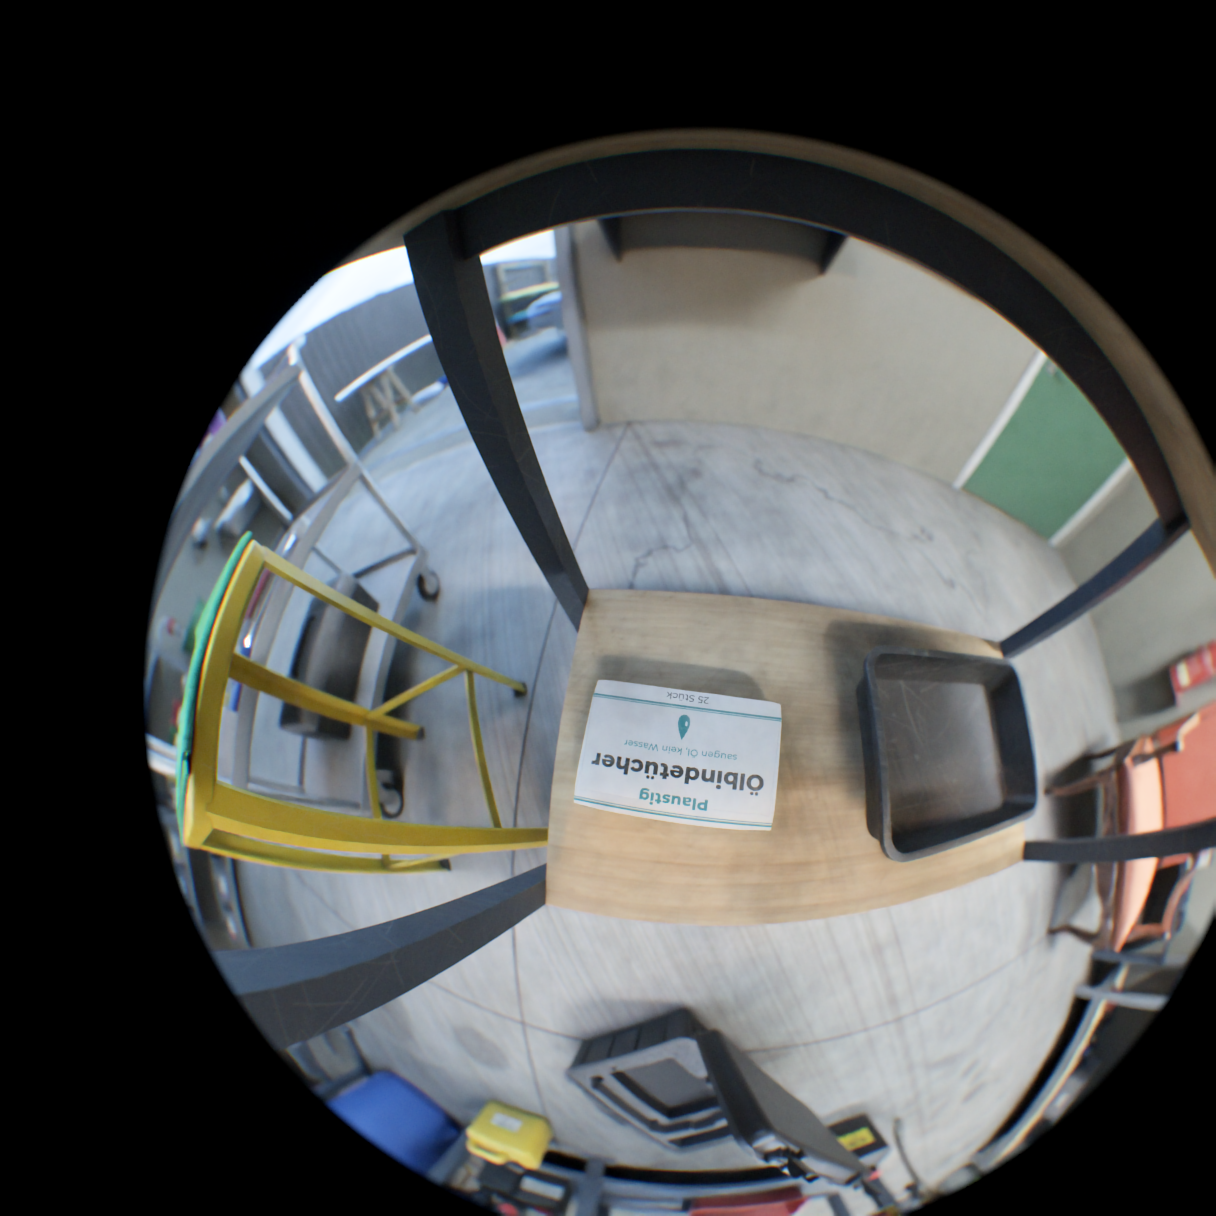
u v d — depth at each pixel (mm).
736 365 840
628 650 475
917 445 1018
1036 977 395
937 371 621
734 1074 234
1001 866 374
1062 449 581
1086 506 755
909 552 912
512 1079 312
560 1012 441
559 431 1086
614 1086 309
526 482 255
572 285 410
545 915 530
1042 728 727
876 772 362
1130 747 390
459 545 840
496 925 225
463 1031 357
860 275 342
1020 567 1003
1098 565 855
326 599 173
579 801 342
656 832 394
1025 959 443
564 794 402
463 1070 279
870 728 409
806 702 462
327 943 52
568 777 410
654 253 352
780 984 500
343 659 456
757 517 901
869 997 475
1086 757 683
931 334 471
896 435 1007
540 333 2592
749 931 546
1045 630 390
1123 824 287
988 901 545
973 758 439
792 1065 403
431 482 995
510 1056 353
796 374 844
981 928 517
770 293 509
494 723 660
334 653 422
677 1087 347
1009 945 479
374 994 57
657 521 875
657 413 1078
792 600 803
